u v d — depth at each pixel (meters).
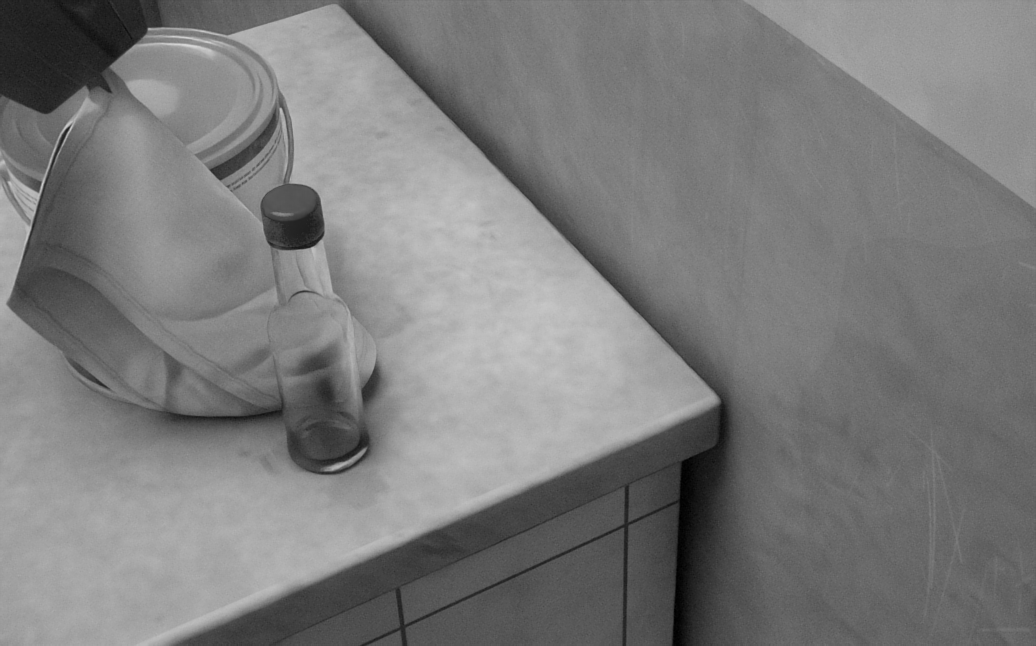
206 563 0.802
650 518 0.964
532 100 0.985
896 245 0.693
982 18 0.593
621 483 0.876
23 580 0.798
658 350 0.910
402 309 0.946
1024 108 0.590
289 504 0.830
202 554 0.806
